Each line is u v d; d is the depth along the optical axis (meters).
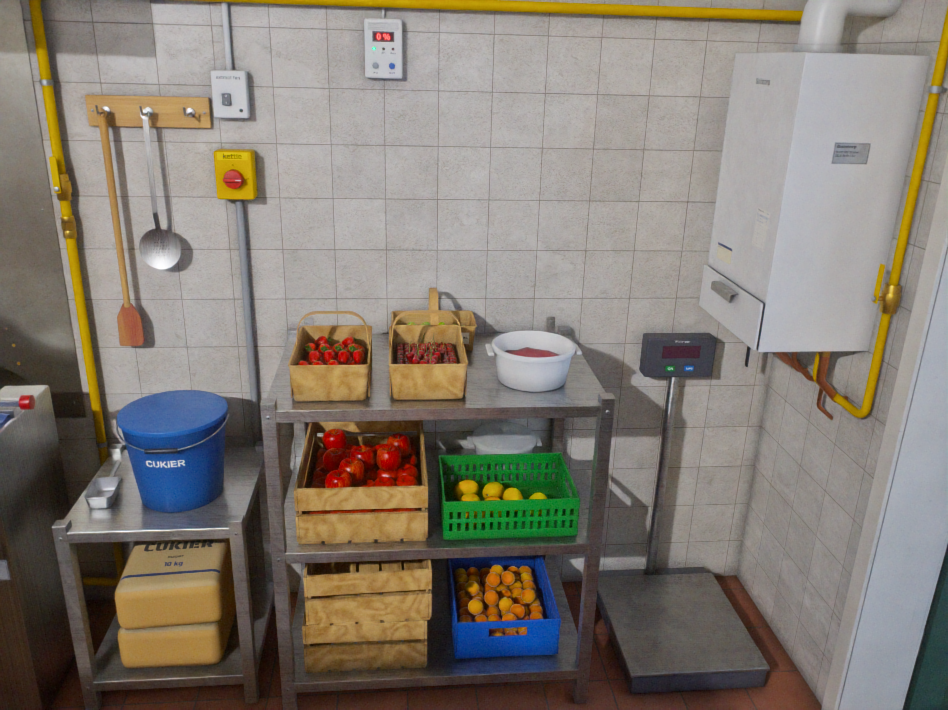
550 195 2.333
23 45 2.061
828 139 1.858
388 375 2.113
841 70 1.805
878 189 1.913
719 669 2.315
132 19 2.068
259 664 2.305
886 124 1.859
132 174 2.202
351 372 1.913
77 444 2.464
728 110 2.205
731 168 2.186
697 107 2.284
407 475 2.268
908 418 1.907
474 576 2.554
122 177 2.202
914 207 1.832
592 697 2.312
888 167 1.896
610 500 2.720
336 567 2.392
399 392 1.948
